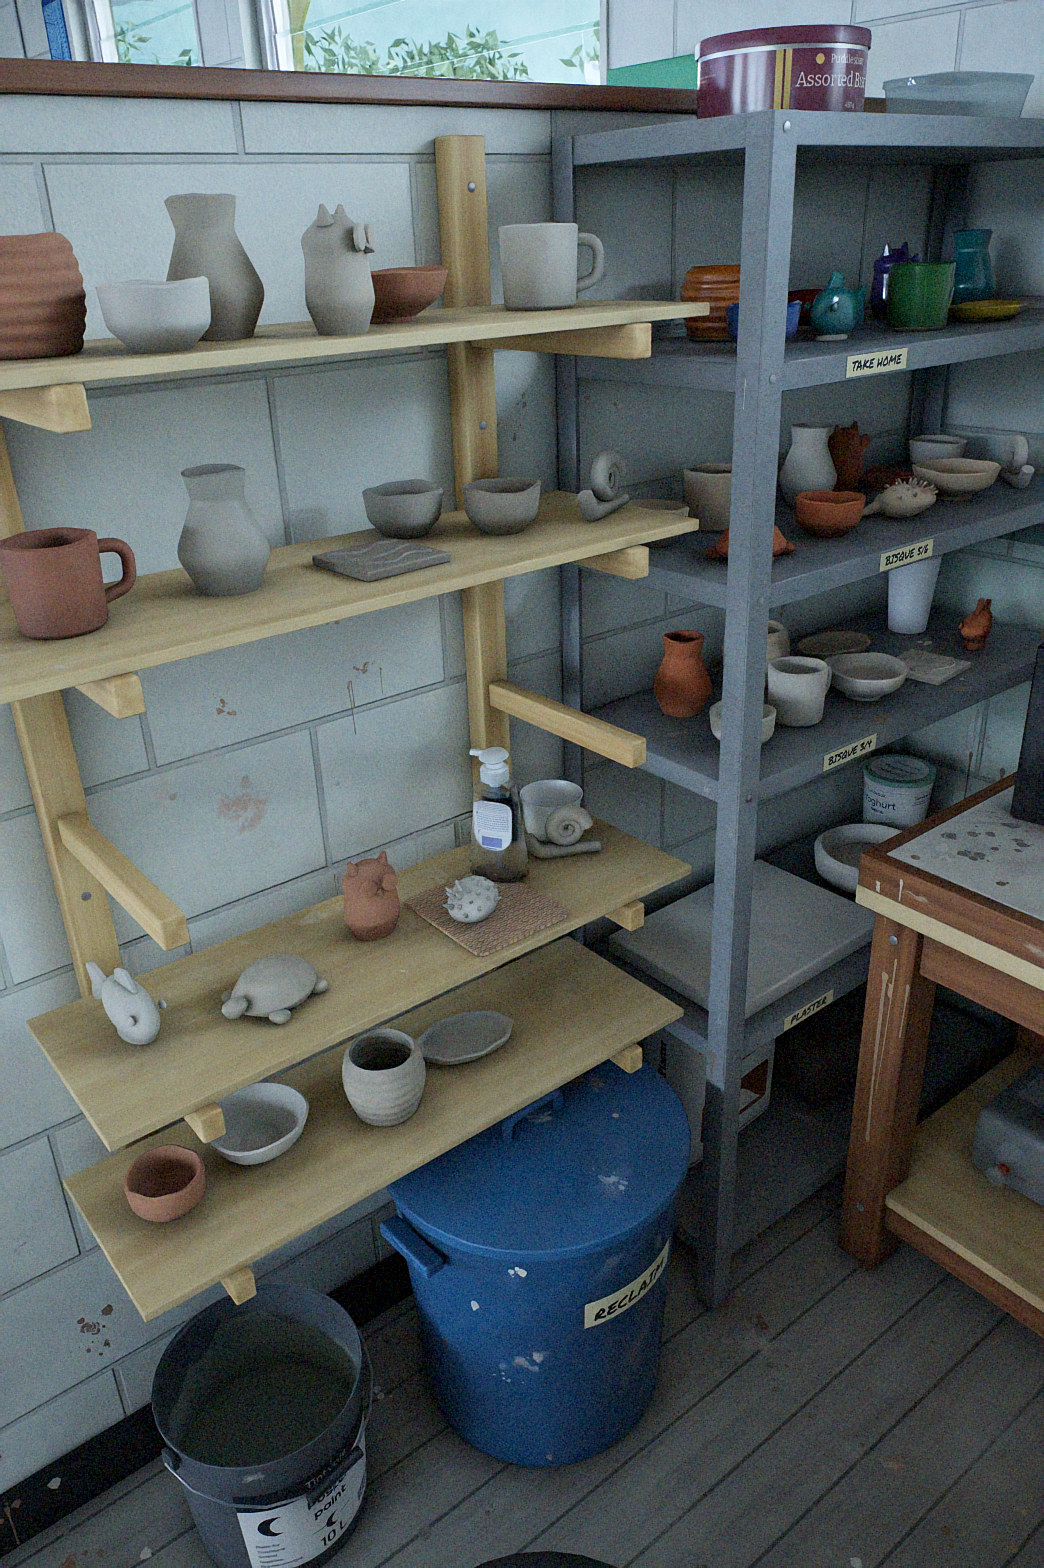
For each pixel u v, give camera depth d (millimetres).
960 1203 1765
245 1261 1206
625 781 1780
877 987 1658
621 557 1223
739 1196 1848
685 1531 1496
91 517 1153
